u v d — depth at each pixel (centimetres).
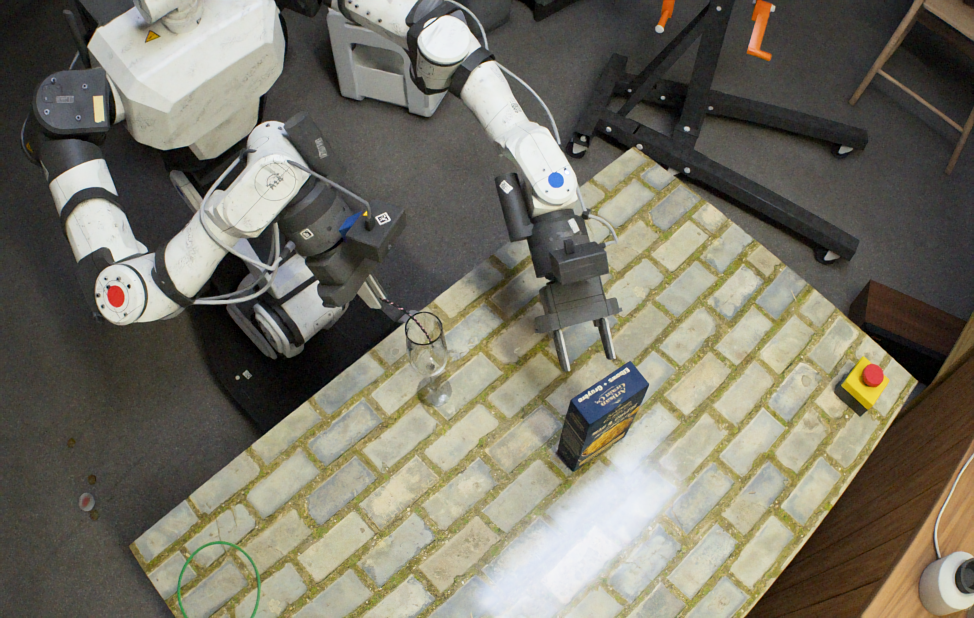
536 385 119.8
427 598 102.4
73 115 81.7
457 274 222.2
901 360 198.4
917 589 88.7
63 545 176.6
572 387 119.6
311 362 188.5
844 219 234.9
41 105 78.5
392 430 115.7
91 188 83.8
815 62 277.4
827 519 173.9
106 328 212.4
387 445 114.5
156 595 171.6
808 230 216.5
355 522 108.1
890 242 230.4
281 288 138.0
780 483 110.8
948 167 245.4
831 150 248.2
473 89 101.9
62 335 210.9
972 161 253.0
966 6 218.6
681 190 140.4
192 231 84.3
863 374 112.3
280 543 106.0
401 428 115.9
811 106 263.1
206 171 116.5
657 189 140.4
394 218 85.9
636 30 282.4
